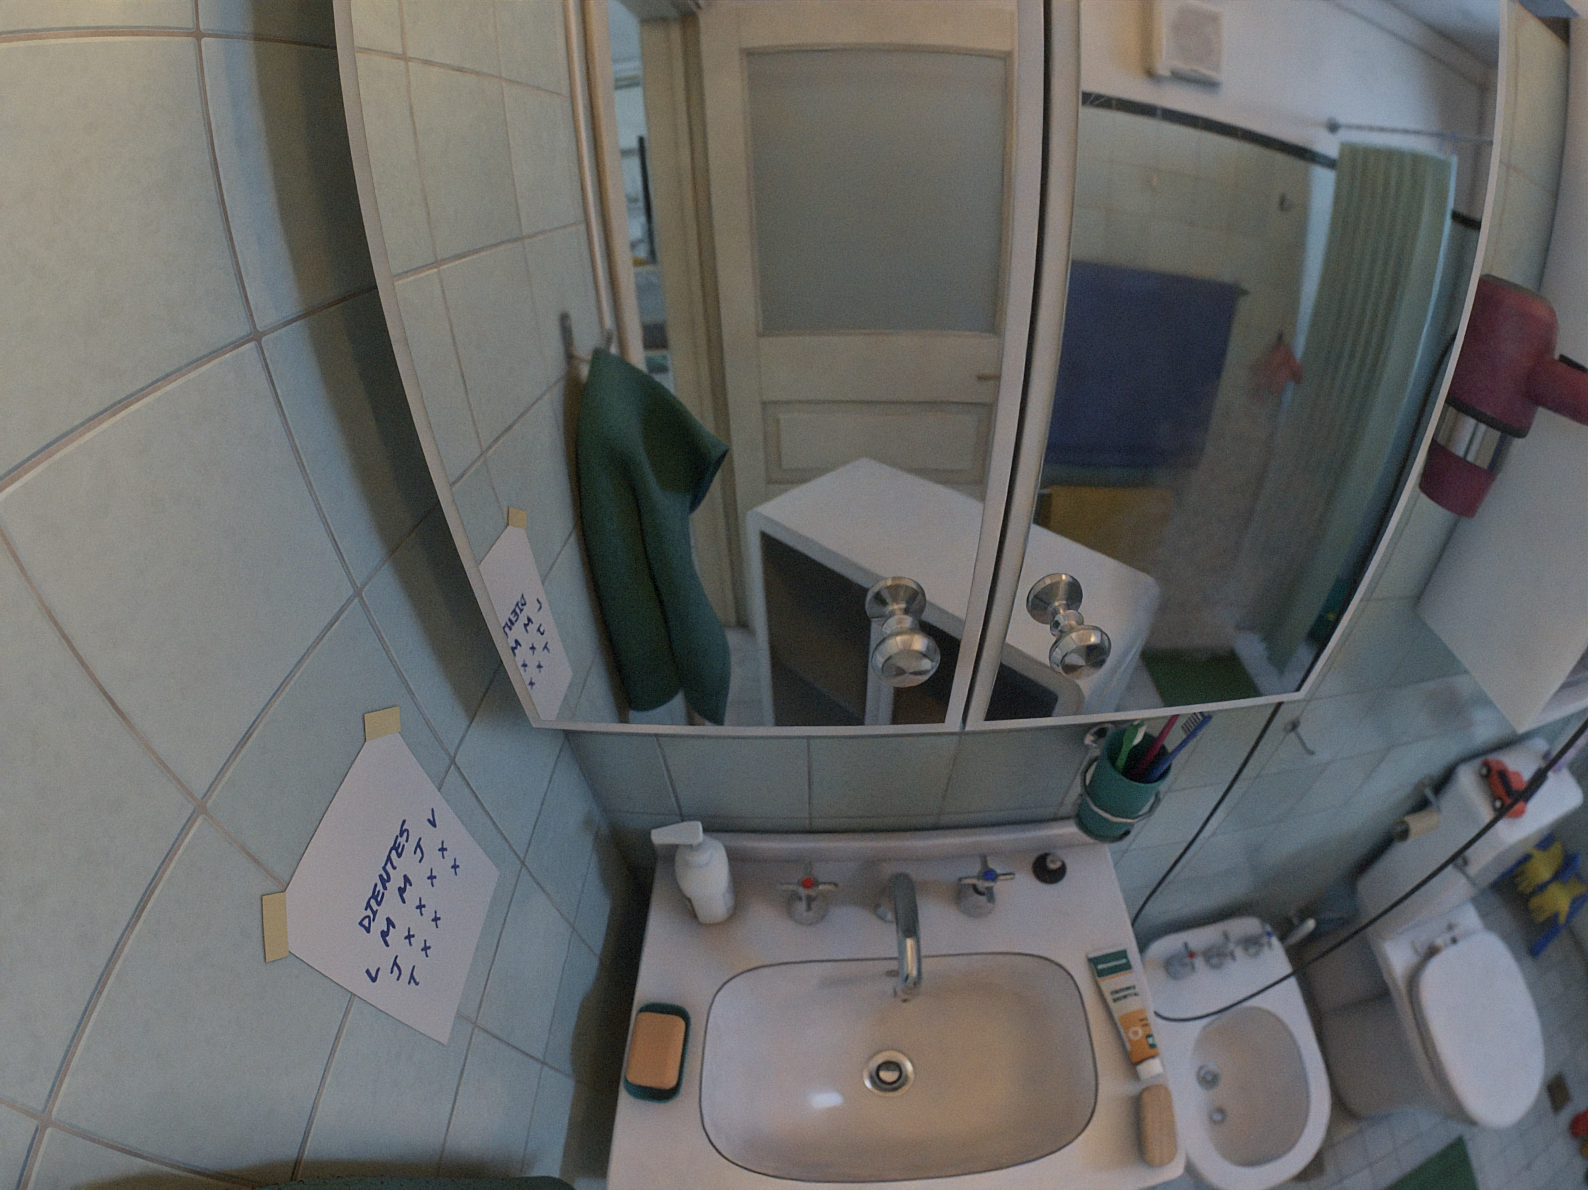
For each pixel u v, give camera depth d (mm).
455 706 398
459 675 406
